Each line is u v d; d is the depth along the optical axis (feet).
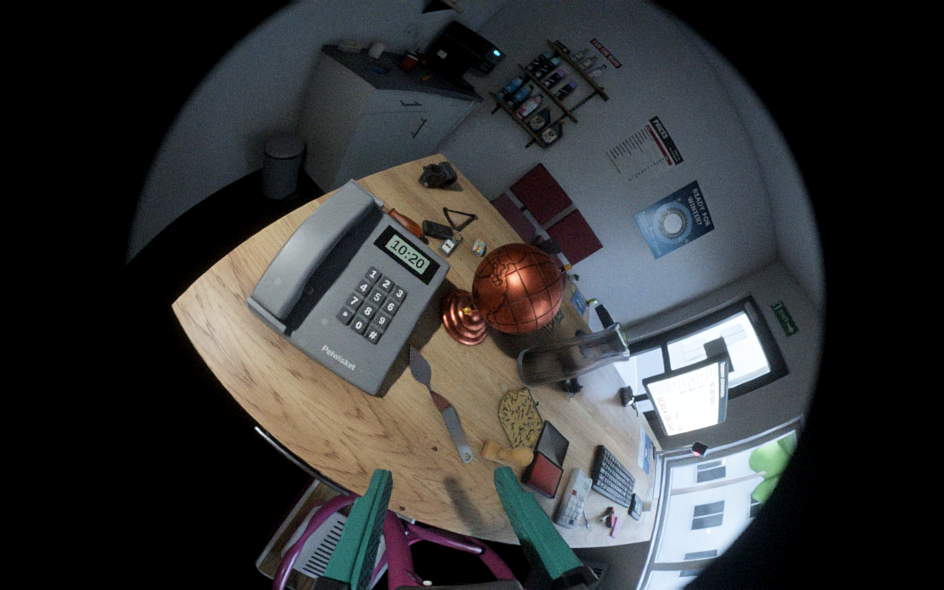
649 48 2.147
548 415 1.488
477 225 1.764
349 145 3.003
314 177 3.688
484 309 0.954
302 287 0.654
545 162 5.541
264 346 0.636
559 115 4.519
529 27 2.986
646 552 2.010
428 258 1.010
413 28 2.439
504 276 0.872
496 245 1.824
